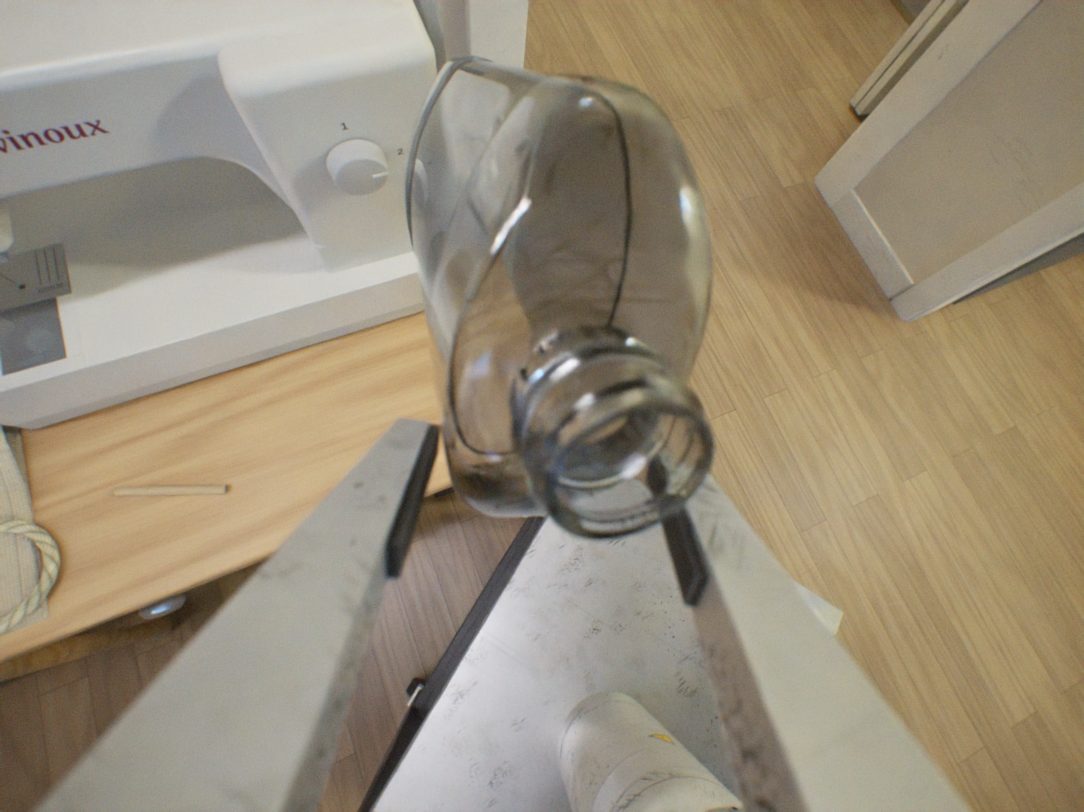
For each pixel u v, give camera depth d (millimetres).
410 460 89
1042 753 1164
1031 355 1506
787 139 1650
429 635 1081
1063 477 1393
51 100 249
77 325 383
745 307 1433
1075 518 1359
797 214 1560
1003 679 1204
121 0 254
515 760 436
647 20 1738
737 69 1720
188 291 402
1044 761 1159
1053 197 1077
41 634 391
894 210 1408
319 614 60
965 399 1431
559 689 457
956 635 1223
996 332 1516
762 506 1261
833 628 503
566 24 1684
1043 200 1094
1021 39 1039
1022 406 1447
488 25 573
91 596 403
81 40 243
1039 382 1480
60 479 425
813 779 52
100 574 408
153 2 256
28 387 369
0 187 277
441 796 422
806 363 1402
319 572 65
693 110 1638
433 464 99
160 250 409
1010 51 1062
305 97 272
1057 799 1138
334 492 79
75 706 969
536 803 428
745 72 1720
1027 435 1420
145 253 407
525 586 480
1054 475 1391
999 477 1368
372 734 1015
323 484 450
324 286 417
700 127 1619
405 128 316
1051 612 1270
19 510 412
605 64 1651
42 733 951
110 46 245
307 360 482
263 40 262
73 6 249
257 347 441
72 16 247
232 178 437
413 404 482
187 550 421
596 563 494
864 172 1437
